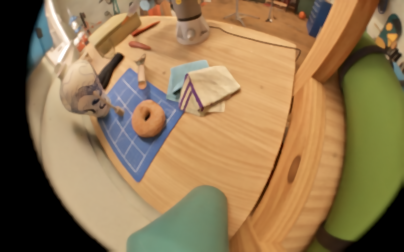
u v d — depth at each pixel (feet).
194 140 0.683
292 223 0.202
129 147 0.595
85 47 1.652
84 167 0.210
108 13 4.106
